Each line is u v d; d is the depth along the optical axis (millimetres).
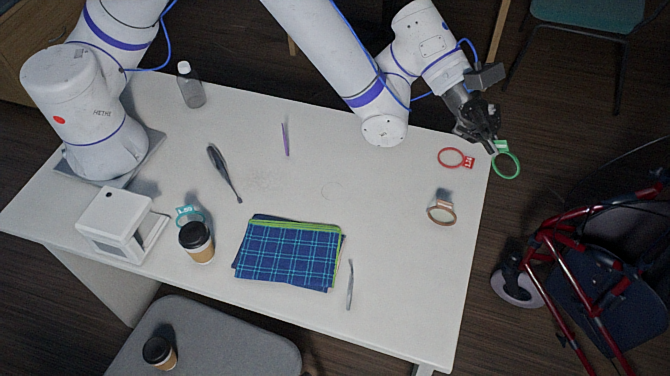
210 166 1249
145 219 1144
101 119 1115
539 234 1400
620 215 1348
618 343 1332
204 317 1320
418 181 1193
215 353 1253
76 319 1811
